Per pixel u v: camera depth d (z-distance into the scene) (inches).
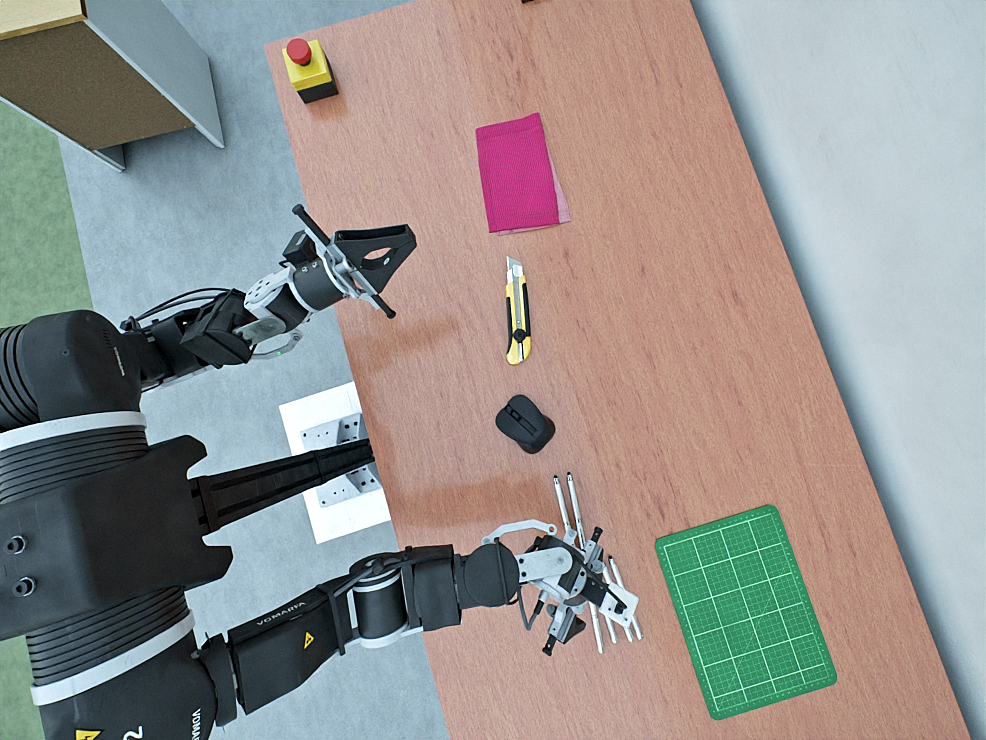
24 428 12.77
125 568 12.80
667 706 26.92
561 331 29.30
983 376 21.06
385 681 57.18
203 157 64.73
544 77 31.10
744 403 28.63
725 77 32.10
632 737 26.78
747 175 30.13
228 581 58.75
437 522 28.23
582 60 31.17
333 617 17.44
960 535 24.58
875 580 27.42
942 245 21.14
